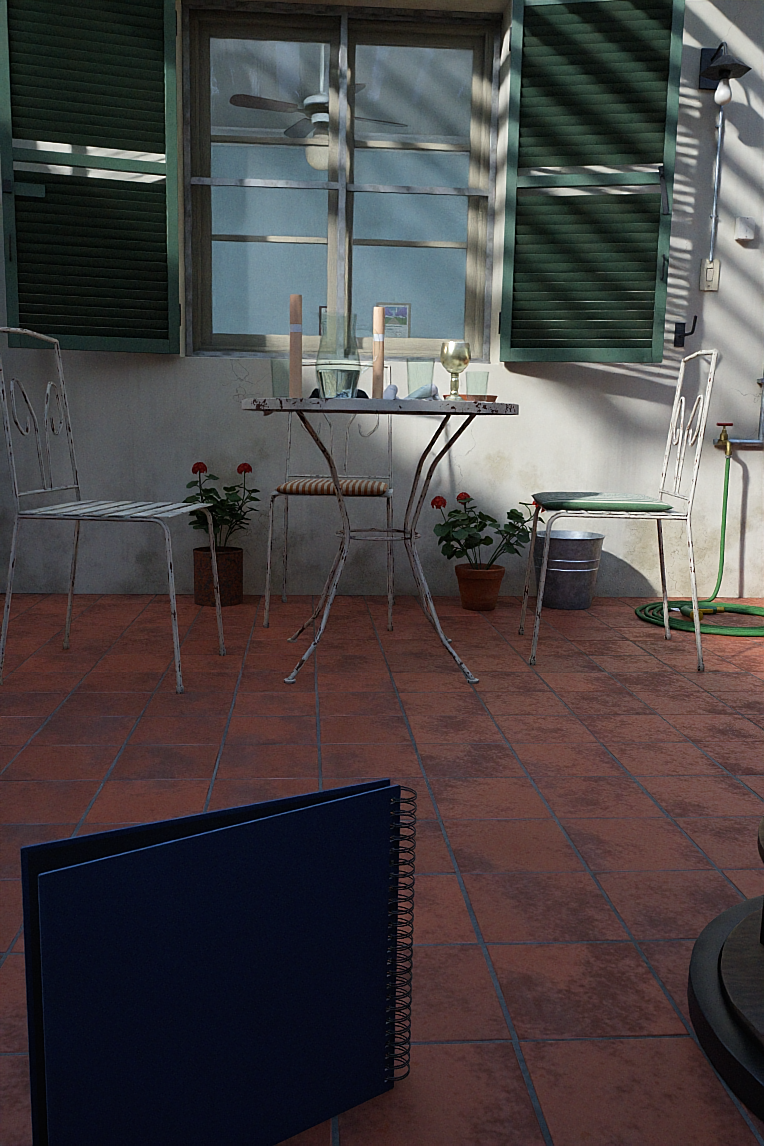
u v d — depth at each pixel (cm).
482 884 141.8
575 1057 103.2
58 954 74.7
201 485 370.6
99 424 364.4
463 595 354.8
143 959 79.1
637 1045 105.4
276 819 84.9
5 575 370.8
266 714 222.8
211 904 82.2
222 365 364.1
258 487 372.2
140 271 349.5
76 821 161.5
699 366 376.6
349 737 207.6
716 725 220.8
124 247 347.8
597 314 358.4
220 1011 84.2
